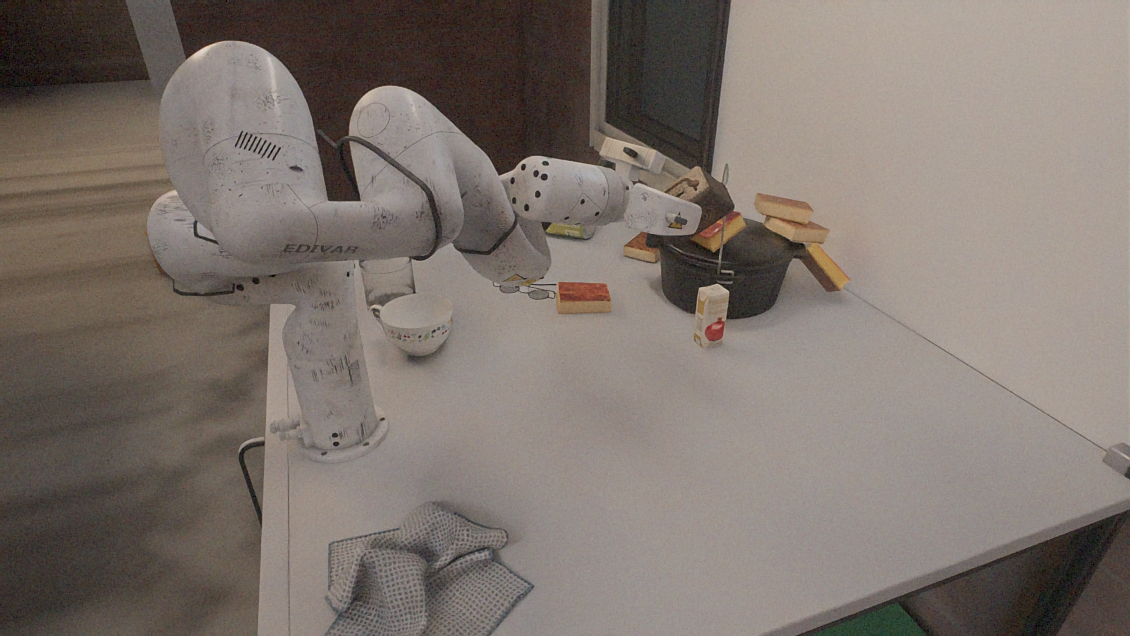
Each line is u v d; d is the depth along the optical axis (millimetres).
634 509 817
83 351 2498
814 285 1344
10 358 2457
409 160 538
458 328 1195
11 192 4048
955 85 1025
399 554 684
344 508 818
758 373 1072
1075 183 887
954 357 1113
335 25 2851
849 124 1243
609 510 815
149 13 2606
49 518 1782
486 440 929
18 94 6550
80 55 6943
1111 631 1014
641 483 856
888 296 1229
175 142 533
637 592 713
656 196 811
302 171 497
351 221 503
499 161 3404
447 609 689
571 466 883
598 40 2384
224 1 2672
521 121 3344
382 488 848
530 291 1321
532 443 923
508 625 679
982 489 847
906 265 1176
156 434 2081
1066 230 908
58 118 5694
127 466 1956
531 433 942
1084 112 861
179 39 2680
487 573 728
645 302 1281
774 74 1418
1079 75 859
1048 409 978
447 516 738
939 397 1017
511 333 1180
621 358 1110
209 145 487
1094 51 838
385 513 811
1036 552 1108
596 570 738
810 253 1245
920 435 939
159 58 2686
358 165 554
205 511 1802
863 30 1174
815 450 911
